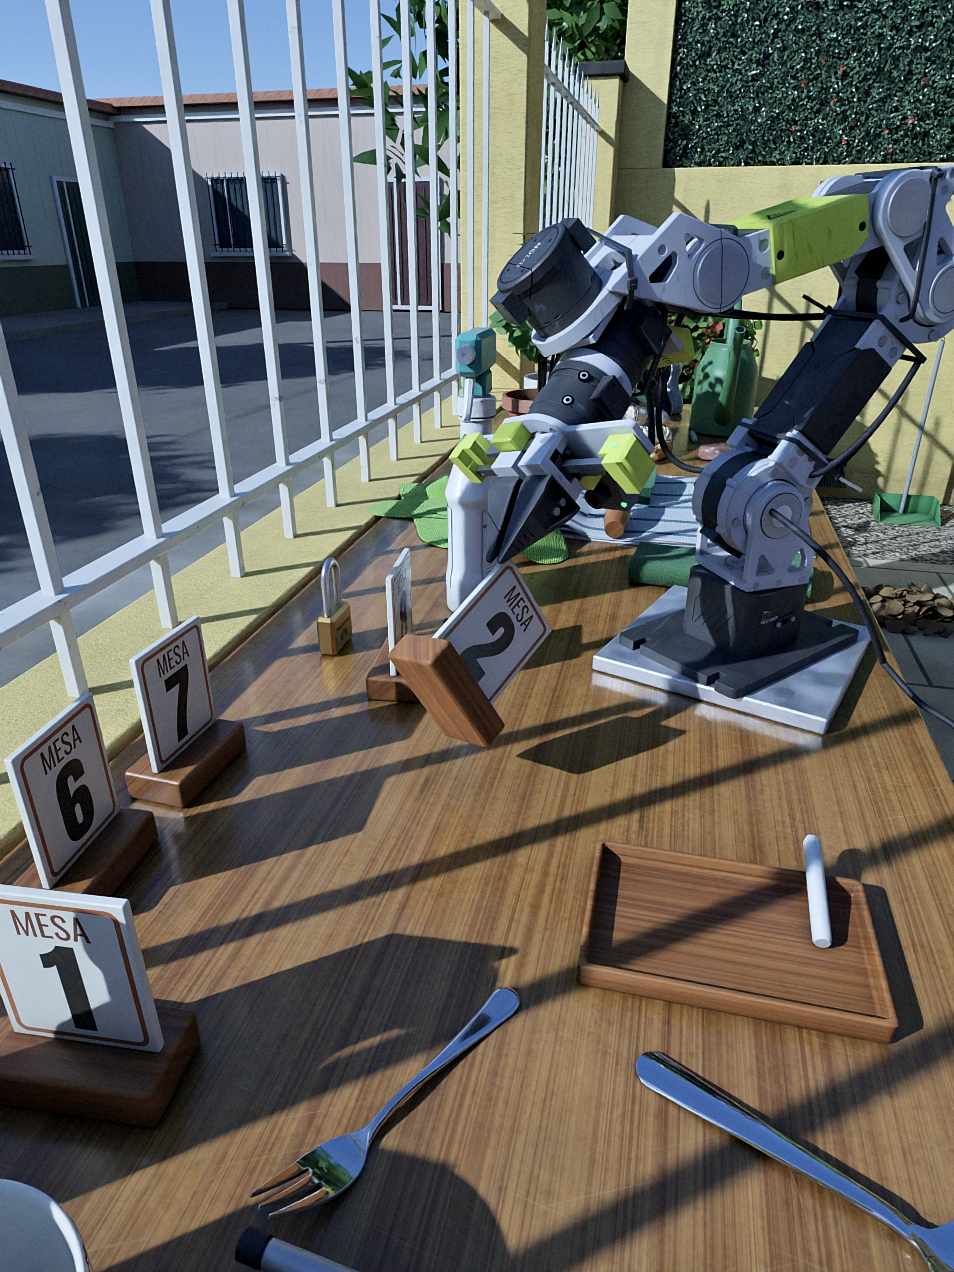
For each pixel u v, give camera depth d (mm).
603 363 550
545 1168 334
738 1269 301
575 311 535
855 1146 342
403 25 1230
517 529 536
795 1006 388
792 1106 357
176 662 545
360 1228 314
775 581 669
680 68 3552
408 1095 357
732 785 567
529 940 442
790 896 466
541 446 537
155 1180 330
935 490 4020
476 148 1827
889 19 3319
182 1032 367
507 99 1772
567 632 786
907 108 3420
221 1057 379
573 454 556
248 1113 355
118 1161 337
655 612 793
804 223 552
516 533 535
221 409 837
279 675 710
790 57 3447
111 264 656
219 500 863
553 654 745
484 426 767
